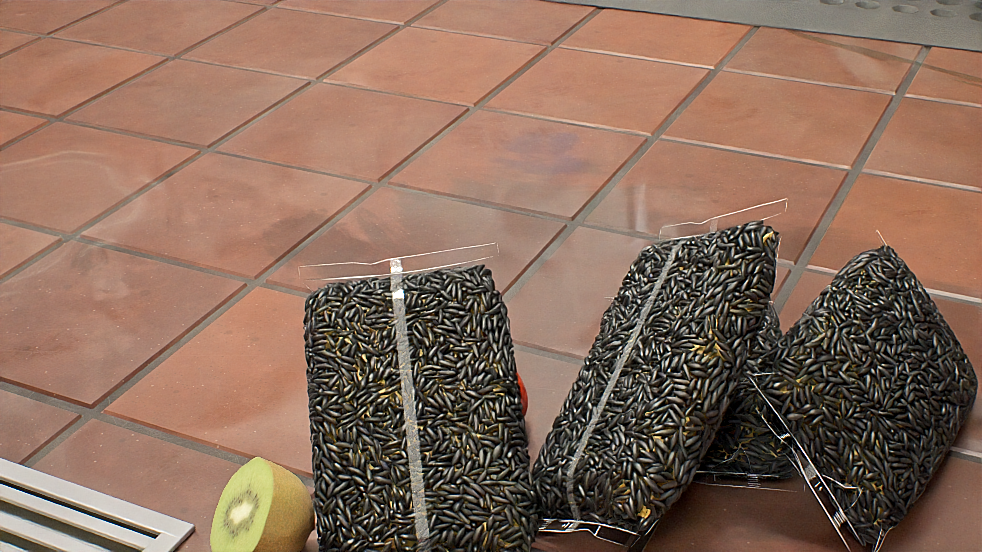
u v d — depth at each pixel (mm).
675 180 970
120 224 935
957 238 880
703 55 1191
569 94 1120
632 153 1014
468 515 599
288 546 596
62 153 1045
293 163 1017
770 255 602
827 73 1143
